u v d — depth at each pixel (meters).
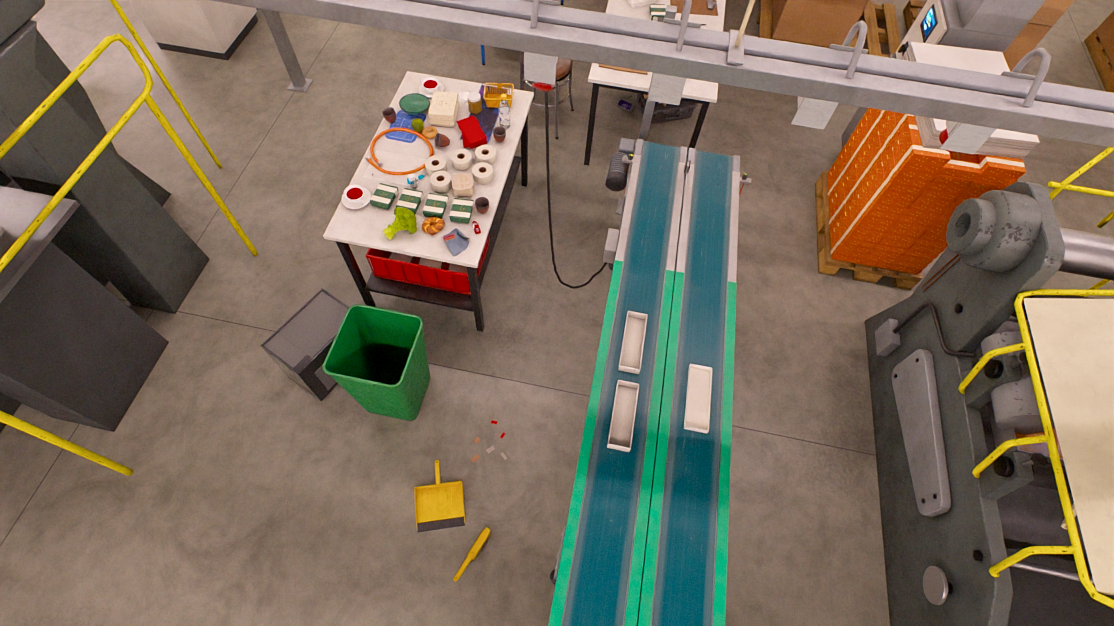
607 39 1.584
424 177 3.165
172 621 2.733
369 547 2.926
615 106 4.642
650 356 2.569
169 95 4.533
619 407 2.427
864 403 3.415
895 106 1.547
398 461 3.150
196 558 2.873
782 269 3.886
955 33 3.228
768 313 3.707
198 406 3.268
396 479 3.101
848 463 3.229
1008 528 2.499
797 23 4.820
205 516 2.974
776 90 1.578
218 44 4.633
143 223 3.176
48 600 2.760
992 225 2.402
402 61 4.833
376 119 4.476
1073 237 2.397
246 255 3.797
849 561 2.969
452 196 3.103
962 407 2.601
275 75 4.692
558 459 3.185
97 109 4.428
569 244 3.931
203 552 2.888
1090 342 2.226
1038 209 2.362
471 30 1.613
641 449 2.335
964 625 2.334
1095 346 2.213
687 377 2.520
